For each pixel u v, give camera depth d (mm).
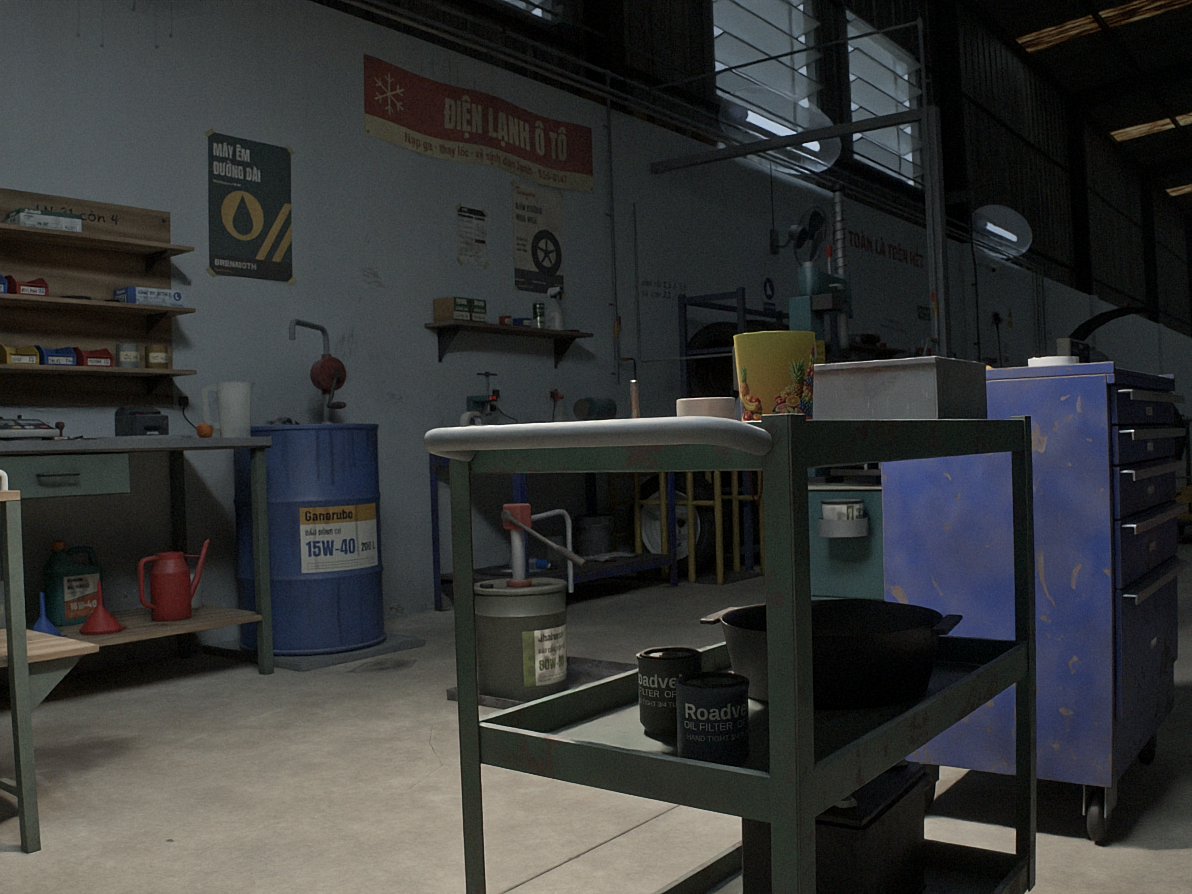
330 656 4023
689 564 6058
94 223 3975
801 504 962
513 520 3364
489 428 1065
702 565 6155
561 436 1005
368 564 4202
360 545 4165
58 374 3855
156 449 3497
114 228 4040
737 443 926
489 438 1060
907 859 1476
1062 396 1973
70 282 3898
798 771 950
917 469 2148
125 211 4077
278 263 4655
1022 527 1551
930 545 2134
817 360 4286
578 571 5269
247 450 4093
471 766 1194
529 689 3282
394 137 5201
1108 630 1927
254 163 4563
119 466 3404
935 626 1370
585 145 6399
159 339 4186
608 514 6105
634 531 6393
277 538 4041
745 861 1423
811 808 966
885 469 2190
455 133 5537
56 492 3234
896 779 1479
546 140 6116
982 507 2069
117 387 4041
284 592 4038
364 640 4168
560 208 6195
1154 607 2196
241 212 4510
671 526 5899
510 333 5759
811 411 1061
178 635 4173
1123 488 1962
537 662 3289
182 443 3572
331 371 4456
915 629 1351
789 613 953
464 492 1193
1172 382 2425
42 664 2165
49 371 3713
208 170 4383
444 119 5473
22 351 3689
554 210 6153
